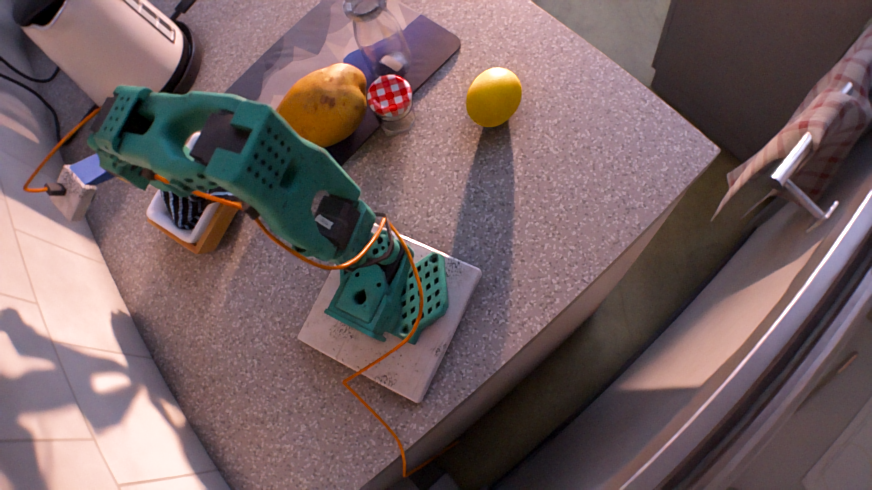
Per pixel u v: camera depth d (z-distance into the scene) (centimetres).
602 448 64.3
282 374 50.0
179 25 66.3
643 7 160.4
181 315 54.1
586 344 131.6
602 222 48.9
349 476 45.7
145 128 34.4
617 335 130.8
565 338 120.1
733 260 114.8
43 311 40.6
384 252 42.1
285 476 46.7
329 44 61.5
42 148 61.6
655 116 51.3
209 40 66.6
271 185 29.3
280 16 65.2
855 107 50.6
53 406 33.7
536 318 47.3
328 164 34.1
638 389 81.4
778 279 57.2
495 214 51.2
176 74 62.1
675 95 143.7
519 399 130.5
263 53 63.6
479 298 48.9
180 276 55.6
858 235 39.7
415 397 45.3
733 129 131.3
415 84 57.2
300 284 52.6
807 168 64.5
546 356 120.6
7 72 64.9
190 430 49.1
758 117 118.9
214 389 50.8
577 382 129.1
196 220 53.6
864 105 51.1
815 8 81.2
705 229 134.7
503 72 50.4
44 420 31.8
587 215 49.4
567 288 47.6
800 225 70.6
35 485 26.8
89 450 34.0
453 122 55.2
